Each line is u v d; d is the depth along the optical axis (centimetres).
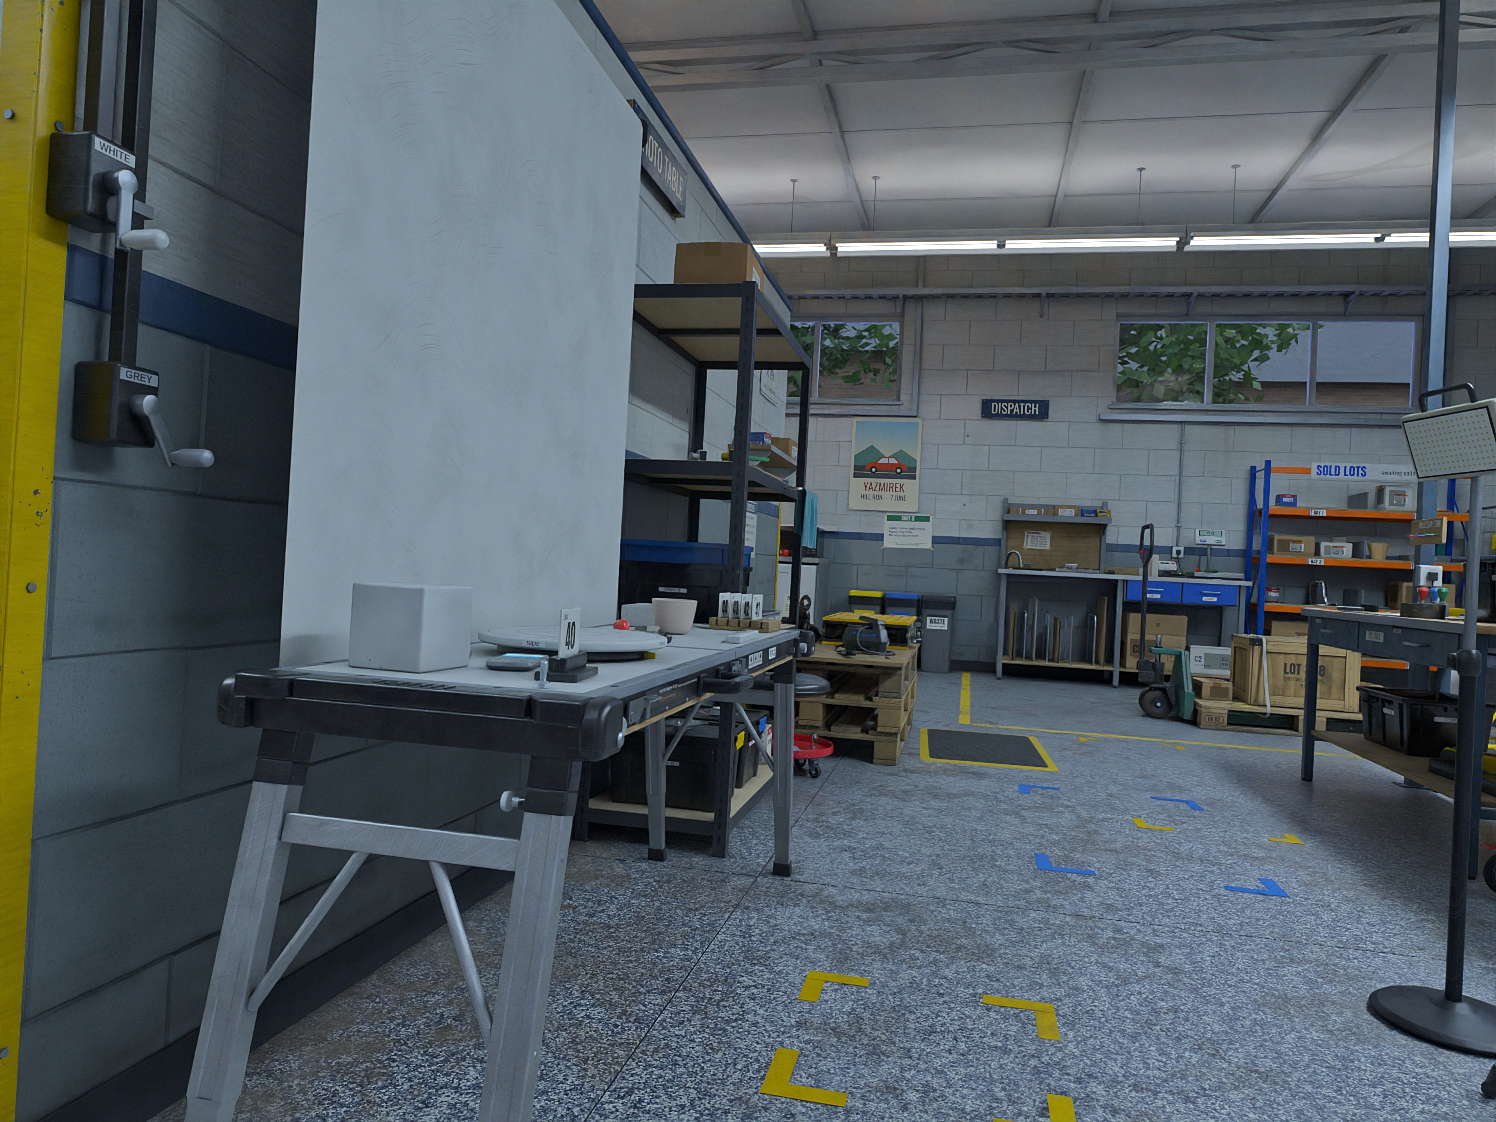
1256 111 583.2
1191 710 586.0
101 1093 128.2
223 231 142.2
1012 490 846.5
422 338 156.4
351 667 125.4
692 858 269.8
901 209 770.4
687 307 300.6
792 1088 153.1
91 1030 127.0
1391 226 634.2
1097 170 678.3
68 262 118.7
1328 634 406.9
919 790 369.6
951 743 474.5
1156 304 825.1
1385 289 770.1
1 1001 114.3
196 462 123.0
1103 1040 175.1
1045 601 838.7
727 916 227.1
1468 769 188.3
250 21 145.3
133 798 131.7
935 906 241.2
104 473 124.8
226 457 144.9
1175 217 756.9
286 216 154.9
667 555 283.4
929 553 860.2
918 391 865.2
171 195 132.8
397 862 194.7
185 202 135.2
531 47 188.1
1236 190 699.6
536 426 198.4
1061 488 837.9
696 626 241.5
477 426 175.0
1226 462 810.7
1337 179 672.3
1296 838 326.7
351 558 141.3
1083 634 831.7
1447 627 302.0
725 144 668.1
